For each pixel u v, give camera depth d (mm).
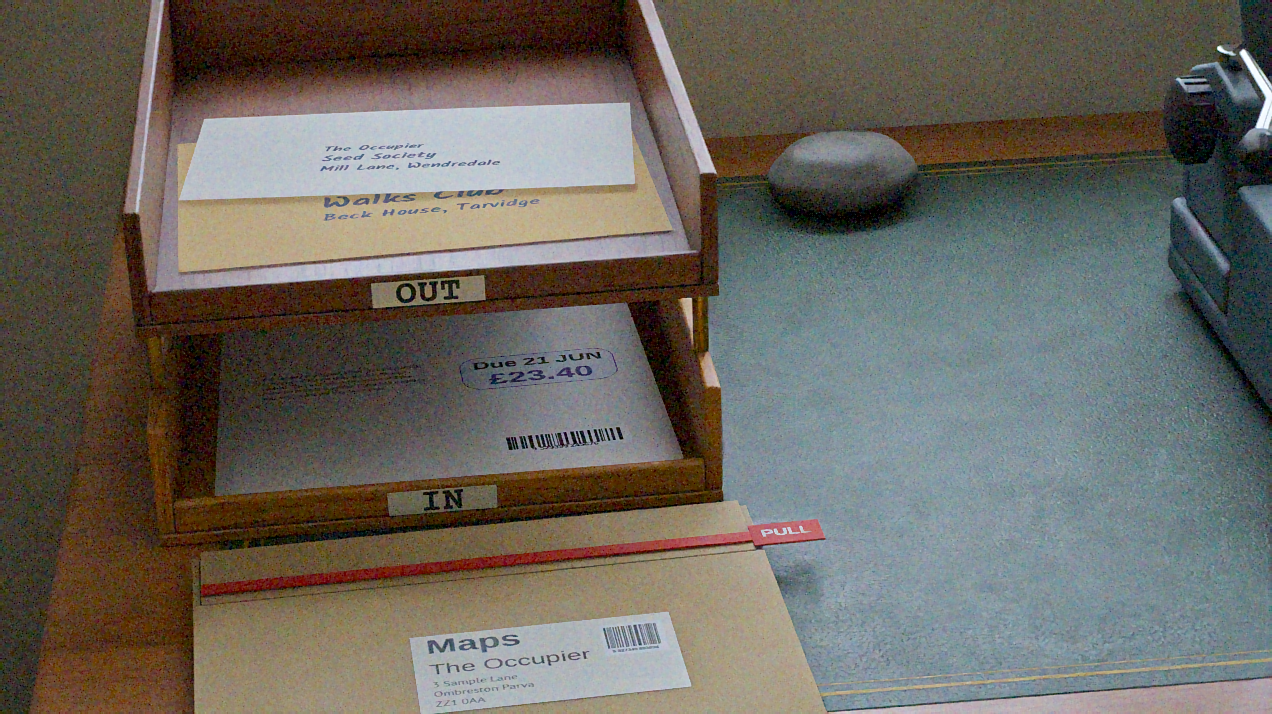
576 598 1216
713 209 1254
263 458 1347
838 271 1550
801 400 1411
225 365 1446
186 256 1313
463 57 1552
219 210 1361
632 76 1517
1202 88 1400
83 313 1775
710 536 1259
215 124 1459
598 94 1493
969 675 1177
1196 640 1197
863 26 1742
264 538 1300
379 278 1251
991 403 1401
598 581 1228
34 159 1728
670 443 1350
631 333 1461
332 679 1163
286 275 1293
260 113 1483
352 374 1427
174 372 1359
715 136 1764
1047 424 1379
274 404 1398
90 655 1214
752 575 1229
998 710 1154
